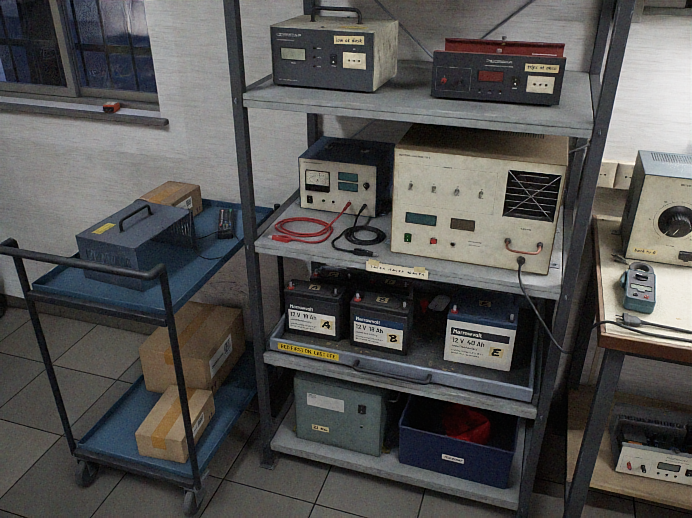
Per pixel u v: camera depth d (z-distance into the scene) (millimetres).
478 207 1573
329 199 1925
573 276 1516
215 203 2304
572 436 2037
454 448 1949
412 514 2029
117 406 2267
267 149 2250
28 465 2207
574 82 1674
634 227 1677
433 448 1979
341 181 1883
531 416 1752
